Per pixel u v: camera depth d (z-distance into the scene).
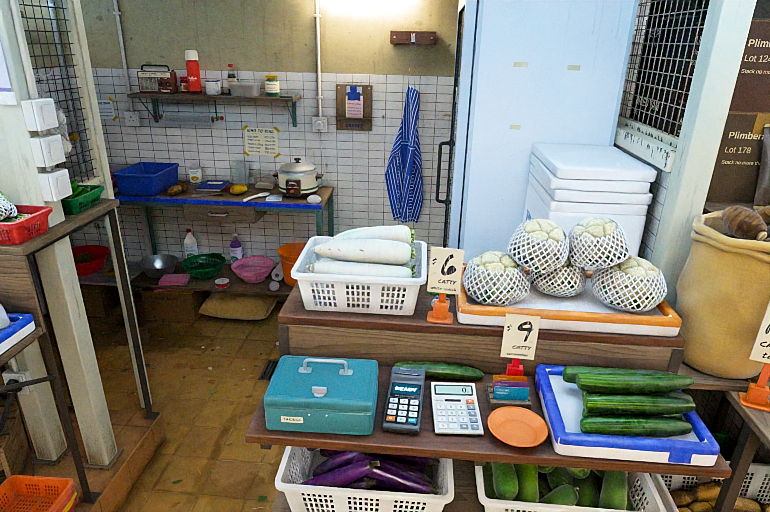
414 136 3.085
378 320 1.419
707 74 1.358
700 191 1.473
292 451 1.463
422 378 1.324
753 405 1.324
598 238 1.375
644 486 1.376
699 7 1.706
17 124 1.566
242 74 3.161
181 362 3.023
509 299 1.418
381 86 3.121
